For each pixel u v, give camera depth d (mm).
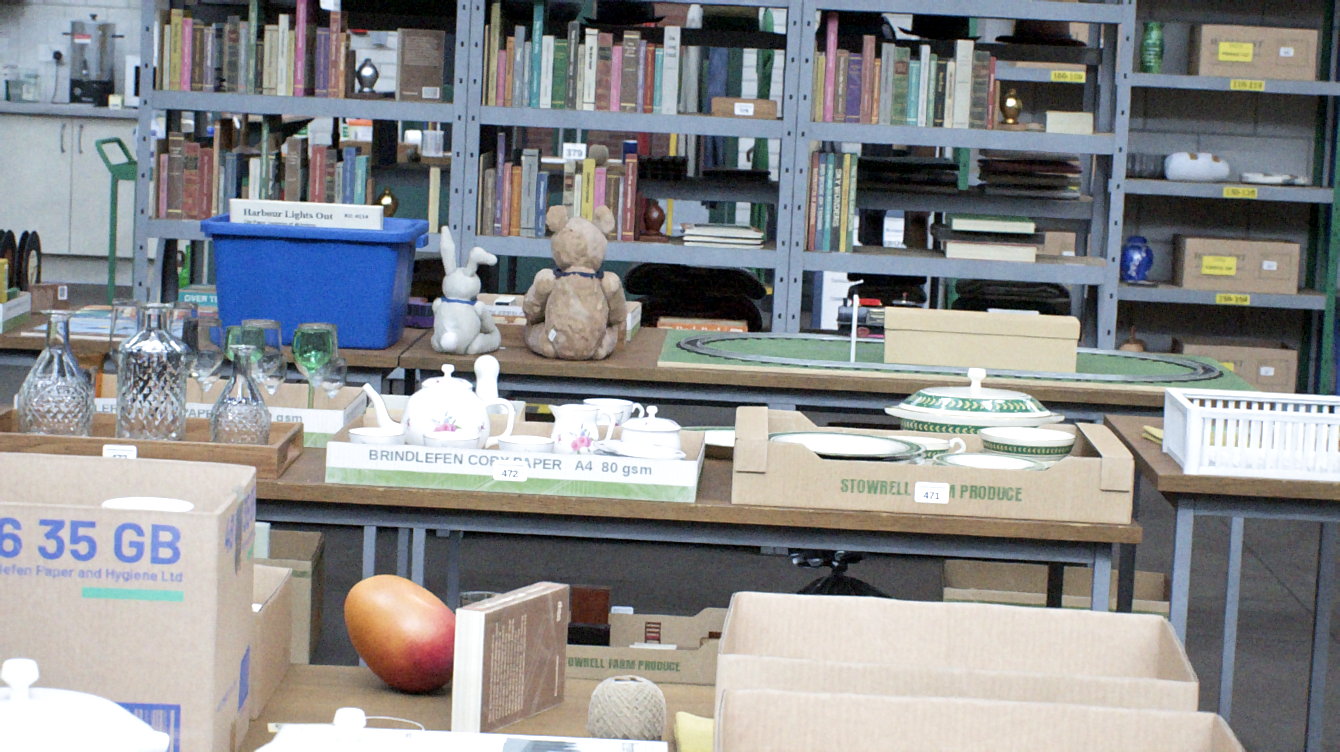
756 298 8995
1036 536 4606
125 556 2767
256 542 6734
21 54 16388
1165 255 12612
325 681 3351
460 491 4634
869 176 8937
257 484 4634
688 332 7174
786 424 5009
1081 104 12557
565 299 6510
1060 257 8724
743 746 2613
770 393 6507
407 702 3266
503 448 4682
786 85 8394
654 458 4651
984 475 4612
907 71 8452
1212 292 12130
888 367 6534
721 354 6639
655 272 9138
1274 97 12530
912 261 8438
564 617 3277
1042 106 12563
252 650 3136
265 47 8502
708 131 8417
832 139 8409
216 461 4666
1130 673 2995
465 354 6577
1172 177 12190
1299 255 12596
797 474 4622
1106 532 4602
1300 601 8209
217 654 2795
